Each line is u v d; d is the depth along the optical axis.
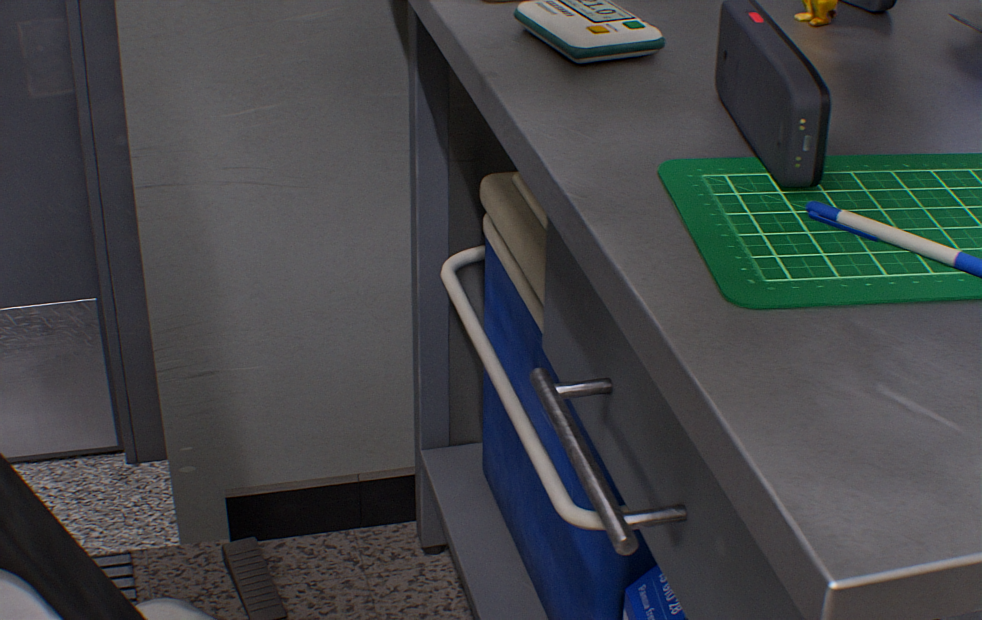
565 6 1.015
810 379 0.618
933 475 0.556
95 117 1.567
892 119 0.894
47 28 1.524
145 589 1.595
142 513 1.720
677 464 0.738
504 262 1.324
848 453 0.569
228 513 1.649
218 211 1.469
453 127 1.488
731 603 0.680
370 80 1.439
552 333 0.959
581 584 1.203
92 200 1.615
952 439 0.578
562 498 1.090
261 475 1.648
